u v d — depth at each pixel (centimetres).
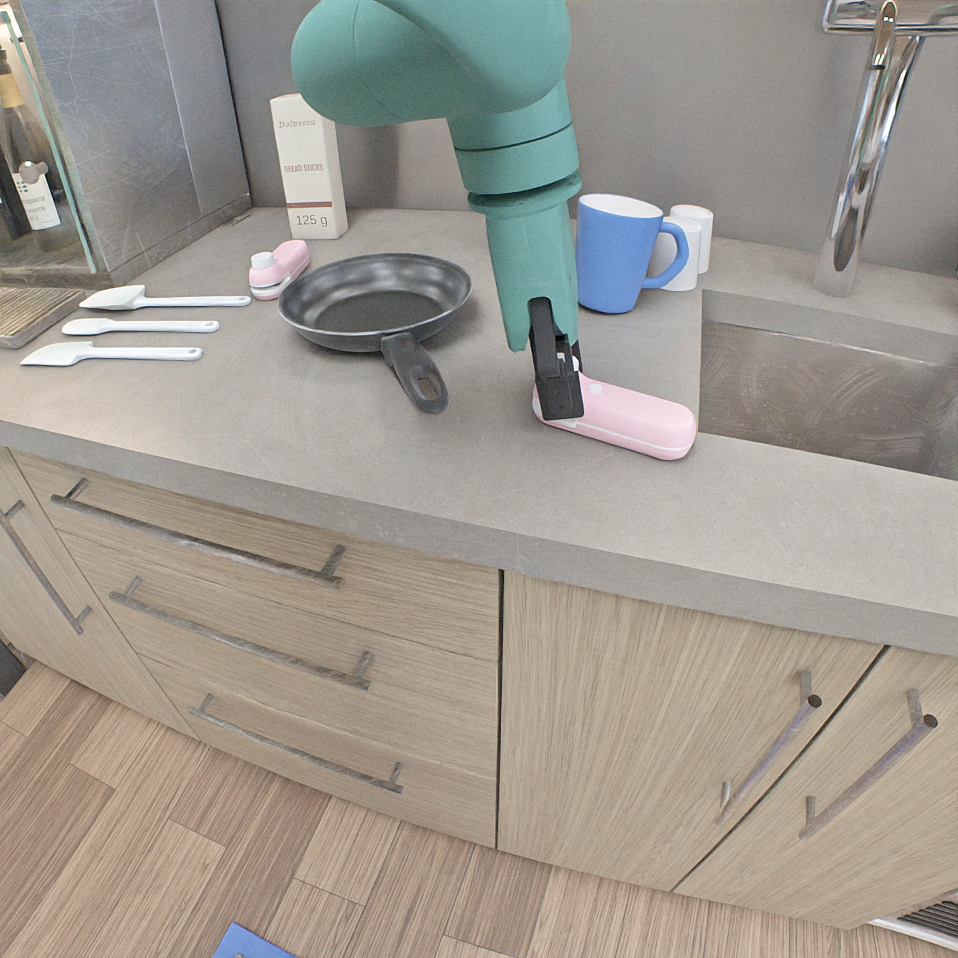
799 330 68.6
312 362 60.3
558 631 50.3
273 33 83.8
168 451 50.5
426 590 52.6
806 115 69.0
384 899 99.7
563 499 43.8
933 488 42.2
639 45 70.8
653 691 51.7
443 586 51.5
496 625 52.6
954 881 58.9
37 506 71.0
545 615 49.5
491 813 84.0
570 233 38.8
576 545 40.5
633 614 46.0
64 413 56.6
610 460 46.7
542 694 57.6
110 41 67.5
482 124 32.5
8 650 134.3
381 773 87.0
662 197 83.3
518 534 41.6
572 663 52.7
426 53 22.9
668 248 66.8
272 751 98.6
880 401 69.8
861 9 45.3
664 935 91.4
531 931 94.2
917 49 50.2
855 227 62.5
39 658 124.3
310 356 61.2
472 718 65.4
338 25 24.9
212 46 84.6
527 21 21.3
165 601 73.6
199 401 56.2
